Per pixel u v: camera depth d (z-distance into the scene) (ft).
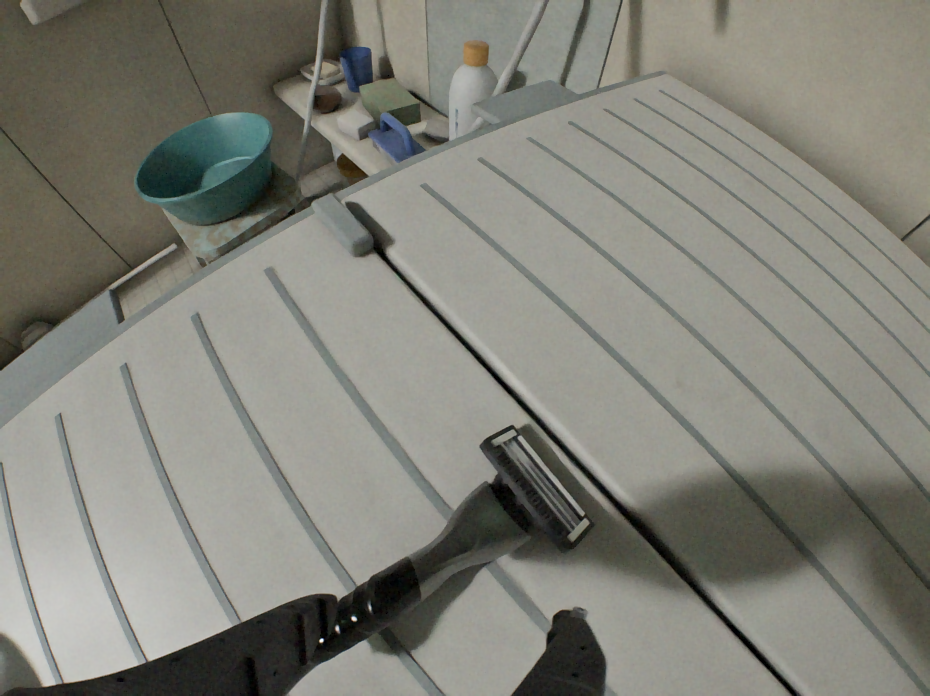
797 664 0.407
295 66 2.581
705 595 0.475
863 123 0.816
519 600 0.444
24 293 2.156
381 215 0.716
